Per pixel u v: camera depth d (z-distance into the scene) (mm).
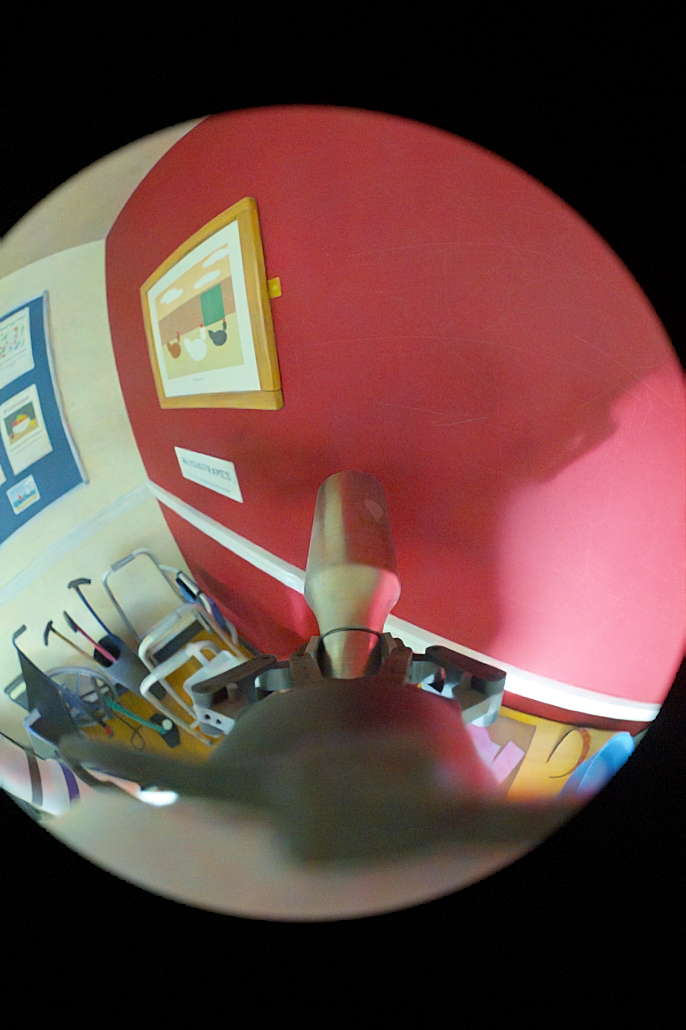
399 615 472
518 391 182
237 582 979
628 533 124
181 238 294
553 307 102
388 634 165
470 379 212
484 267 126
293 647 985
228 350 394
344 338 277
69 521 876
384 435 318
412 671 121
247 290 288
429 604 407
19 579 663
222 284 316
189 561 1374
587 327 84
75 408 762
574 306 82
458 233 114
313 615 706
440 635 423
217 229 237
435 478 301
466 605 353
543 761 192
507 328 153
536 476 207
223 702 95
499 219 70
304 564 595
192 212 236
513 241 81
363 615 164
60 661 864
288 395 382
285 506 530
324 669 144
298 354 330
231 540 739
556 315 105
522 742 271
